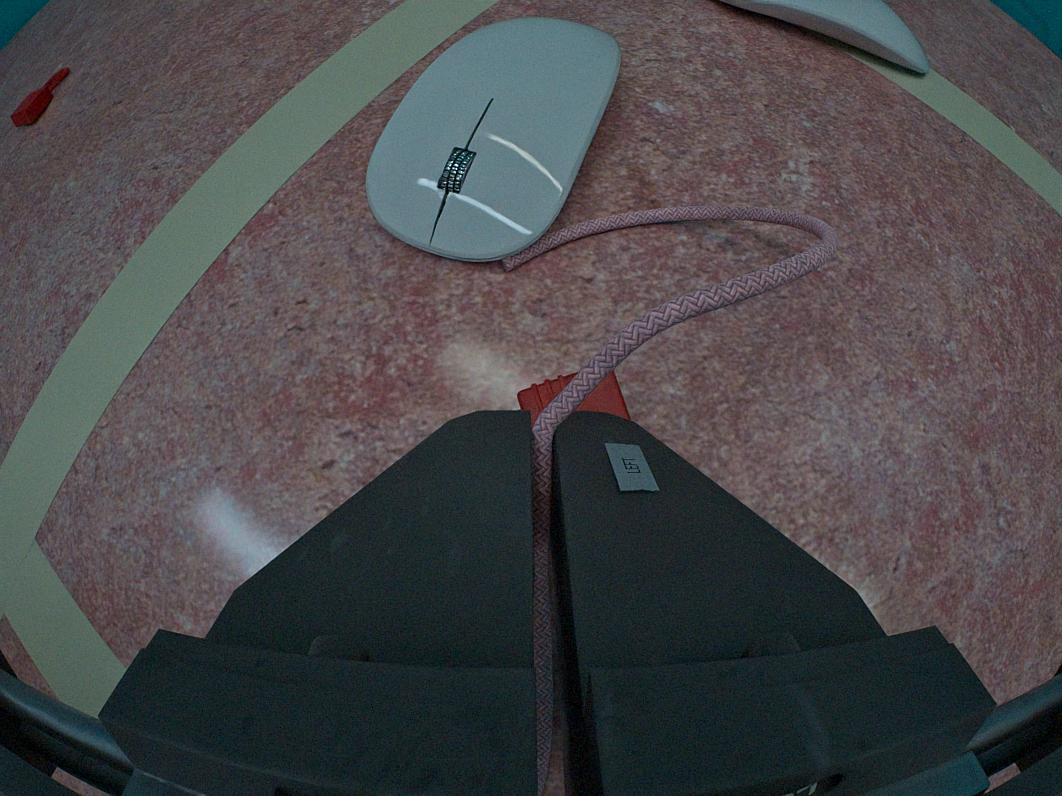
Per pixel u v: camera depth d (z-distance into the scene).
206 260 0.153
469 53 0.150
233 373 0.141
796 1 0.169
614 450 0.093
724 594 0.059
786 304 0.145
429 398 0.138
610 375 0.125
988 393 0.135
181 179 0.166
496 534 0.070
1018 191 0.162
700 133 0.165
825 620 0.053
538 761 0.106
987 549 0.119
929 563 0.120
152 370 0.142
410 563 0.064
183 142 0.173
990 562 0.118
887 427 0.133
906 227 0.154
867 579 0.120
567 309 0.145
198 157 0.169
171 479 0.132
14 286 0.157
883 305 0.144
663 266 0.149
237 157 0.167
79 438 0.135
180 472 0.132
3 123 0.202
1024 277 0.148
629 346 0.091
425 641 0.052
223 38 0.196
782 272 0.088
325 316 0.146
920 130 0.170
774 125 0.167
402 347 0.142
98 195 0.168
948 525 0.123
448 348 0.142
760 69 0.177
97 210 0.165
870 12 0.166
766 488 0.129
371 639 0.051
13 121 0.187
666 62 0.177
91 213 0.165
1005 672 0.106
